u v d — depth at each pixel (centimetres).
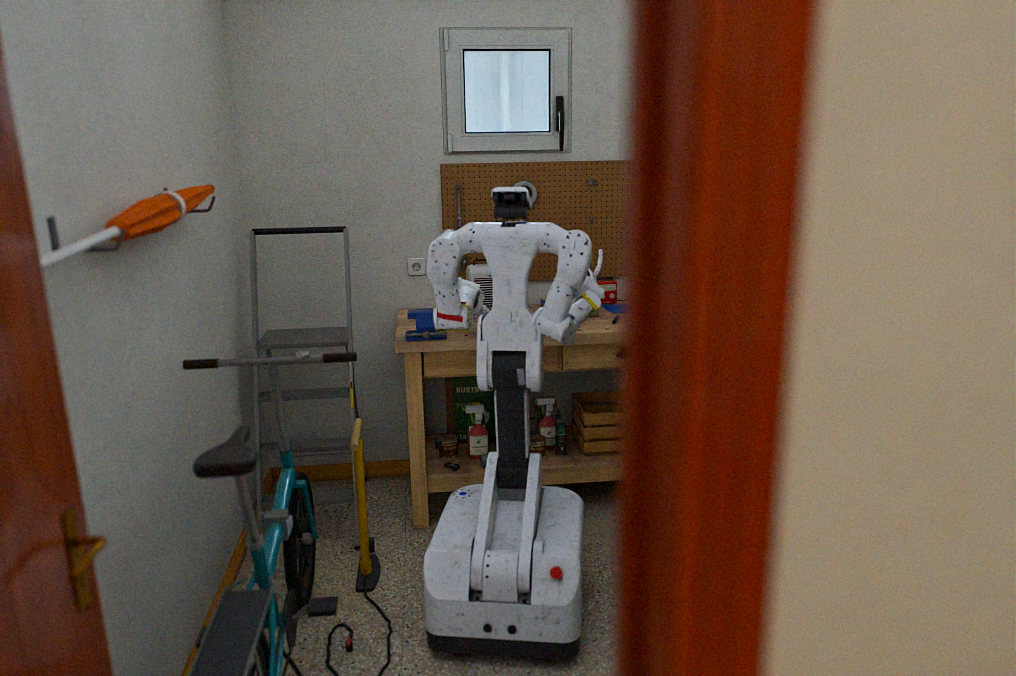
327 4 340.4
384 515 361.1
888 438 48.6
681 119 42.5
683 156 42.5
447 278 266.1
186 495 258.6
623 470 53.9
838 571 50.8
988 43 42.8
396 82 352.2
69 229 181.3
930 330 47.0
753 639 49.7
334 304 375.3
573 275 255.4
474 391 371.9
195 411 272.8
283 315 373.7
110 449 198.9
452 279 266.9
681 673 50.1
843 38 41.8
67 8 185.6
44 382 131.5
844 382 47.2
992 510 51.0
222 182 324.8
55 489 133.8
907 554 51.1
